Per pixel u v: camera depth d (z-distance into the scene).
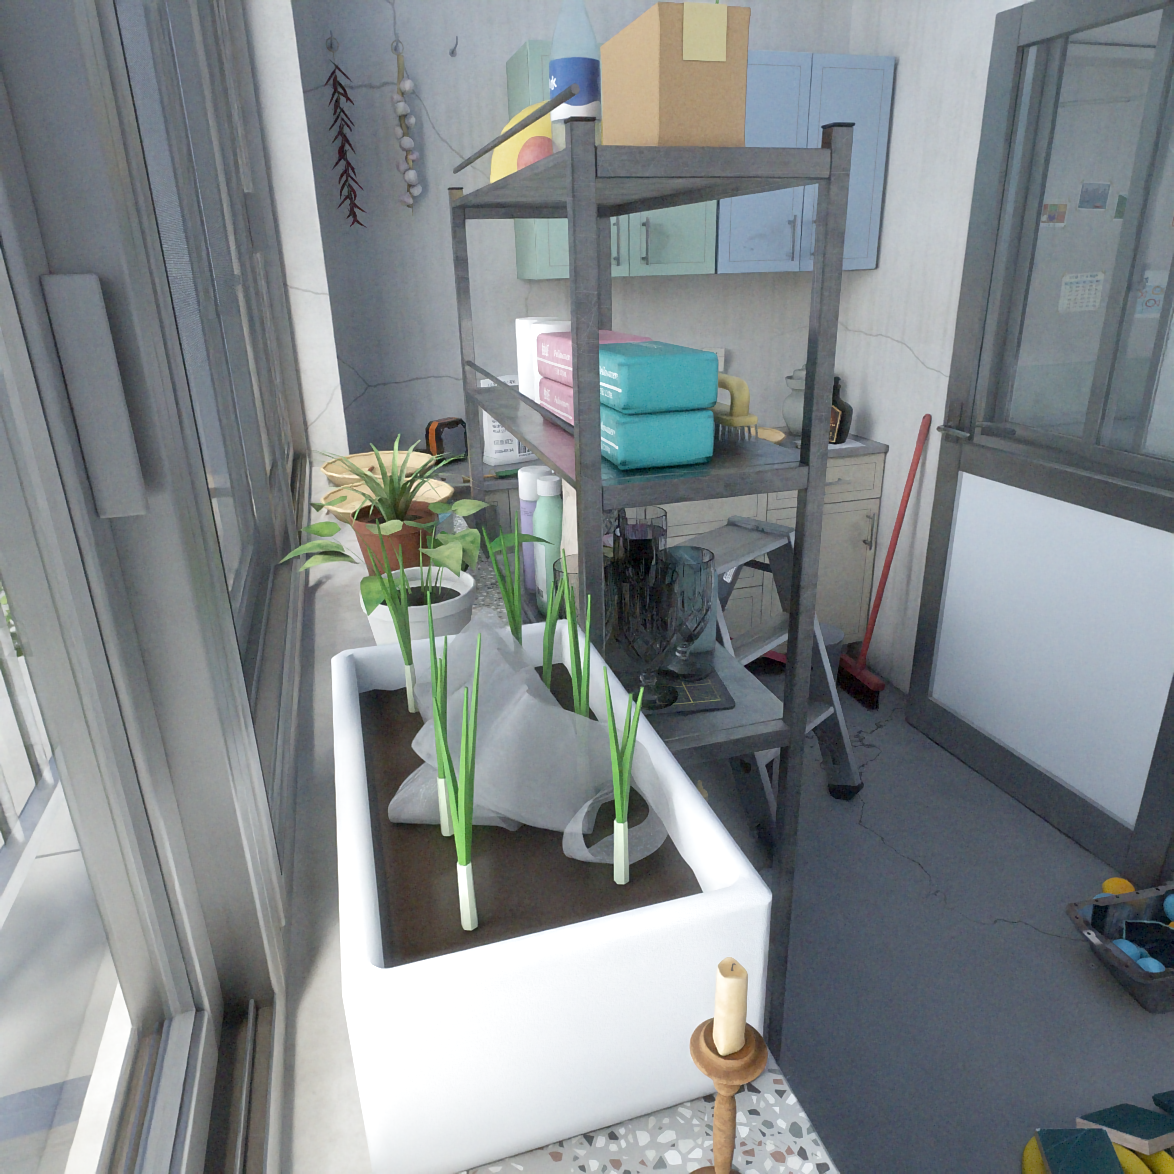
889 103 2.666
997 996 1.787
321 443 2.340
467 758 0.505
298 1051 0.606
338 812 0.612
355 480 2.084
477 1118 0.507
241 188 1.191
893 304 2.810
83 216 0.415
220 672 0.543
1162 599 1.927
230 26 1.942
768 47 2.789
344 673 0.809
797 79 2.559
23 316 0.386
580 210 0.835
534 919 0.562
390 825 0.655
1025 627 2.312
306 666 1.186
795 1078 1.619
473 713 0.508
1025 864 2.167
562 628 0.906
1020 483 2.235
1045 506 2.193
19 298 0.384
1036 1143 1.456
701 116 0.895
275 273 2.116
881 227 2.820
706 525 2.831
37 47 0.388
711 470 0.999
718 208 2.639
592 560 0.968
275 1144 0.518
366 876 0.544
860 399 3.053
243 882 0.564
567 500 1.354
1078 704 2.184
